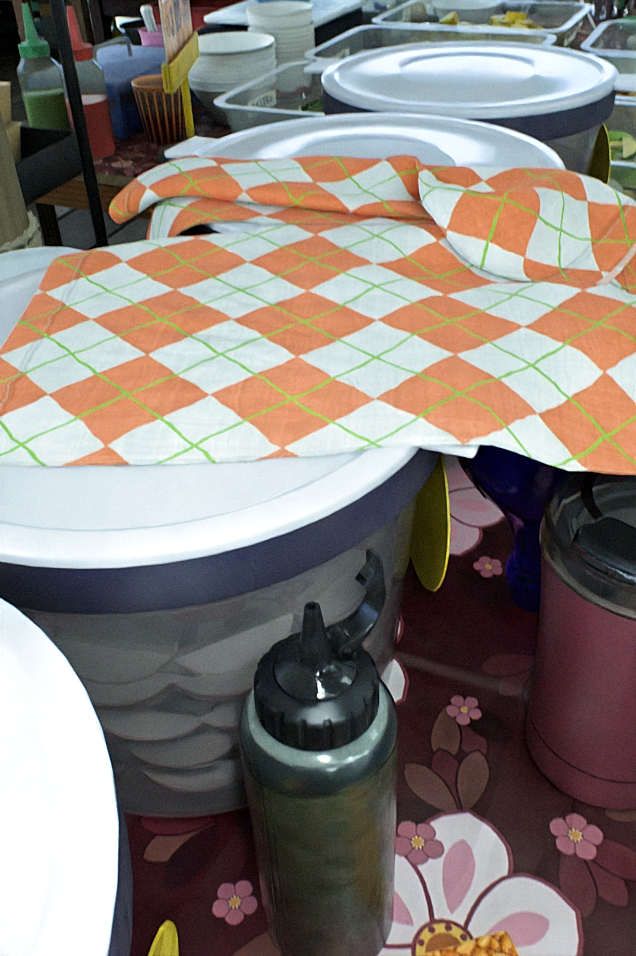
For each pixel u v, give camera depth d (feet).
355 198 1.845
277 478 1.138
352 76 2.816
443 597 1.889
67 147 3.909
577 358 1.372
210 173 1.938
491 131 2.282
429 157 2.129
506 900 1.366
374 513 1.164
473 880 1.393
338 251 1.680
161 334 1.435
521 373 1.337
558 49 2.982
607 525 1.209
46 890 0.711
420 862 1.420
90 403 1.273
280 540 1.077
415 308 1.473
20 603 1.092
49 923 0.684
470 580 1.928
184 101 4.303
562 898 1.365
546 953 1.301
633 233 1.837
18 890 0.712
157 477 1.149
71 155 3.946
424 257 1.695
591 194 1.848
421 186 1.793
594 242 1.812
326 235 1.738
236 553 1.060
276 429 1.213
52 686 0.869
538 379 1.333
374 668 1.028
